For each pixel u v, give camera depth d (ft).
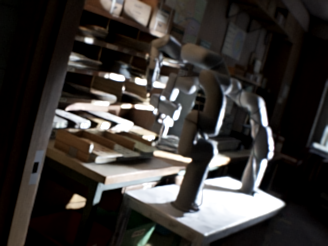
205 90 5.898
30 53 3.221
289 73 20.641
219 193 7.563
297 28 19.376
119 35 7.063
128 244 8.476
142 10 7.411
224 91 6.090
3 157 3.398
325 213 19.298
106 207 6.618
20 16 3.233
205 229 5.624
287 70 20.119
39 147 3.659
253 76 13.748
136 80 7.917
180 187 6.169
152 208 5.965
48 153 6.218
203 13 11.050
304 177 22.569
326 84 21.122
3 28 3.421
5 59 3.413
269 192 15.802
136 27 7.336
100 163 6.176
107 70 7.348
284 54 19.675
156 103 8.026
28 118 3.432
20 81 3.254
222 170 16.037
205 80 5.848
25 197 3.682
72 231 8.248
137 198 6.132
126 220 6.353
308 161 22.405
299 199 20.198
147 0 7.752
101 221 8.218
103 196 6.634
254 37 14.817
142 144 7.234
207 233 5.499
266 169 13.621
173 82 7.679
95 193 5.845
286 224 15.836
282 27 13.953
